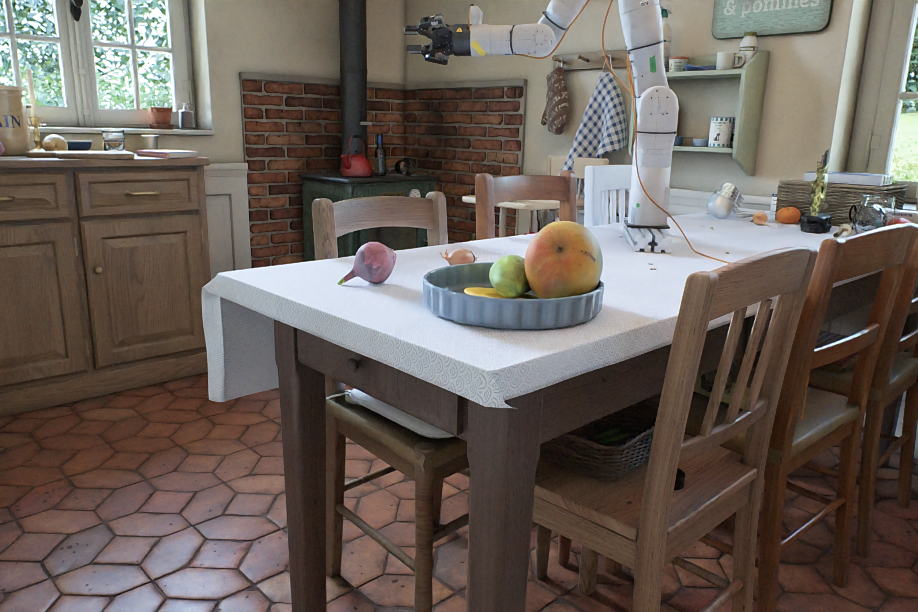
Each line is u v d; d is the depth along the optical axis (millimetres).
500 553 985
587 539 1150
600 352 959
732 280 969
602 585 1689
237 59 3365
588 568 1634
